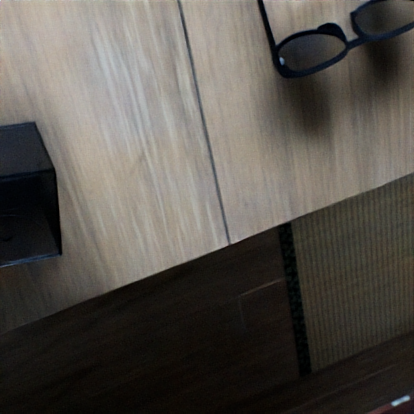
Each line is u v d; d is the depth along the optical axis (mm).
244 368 2010
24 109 631
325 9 680
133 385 1900
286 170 761
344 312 2026
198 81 674
